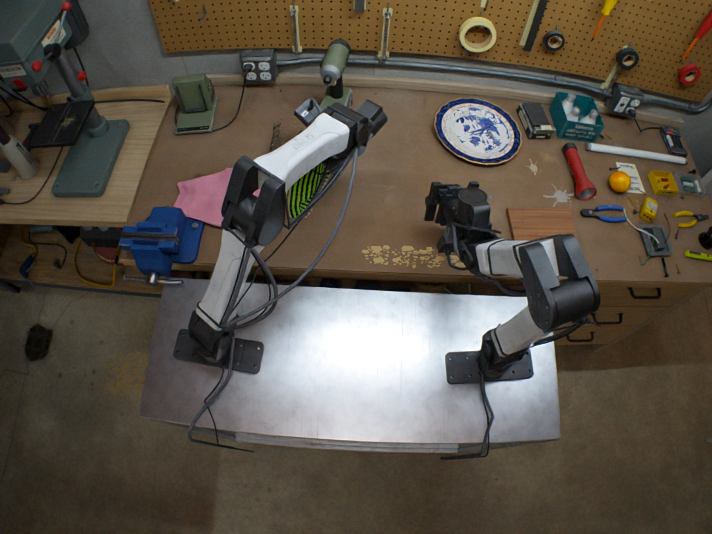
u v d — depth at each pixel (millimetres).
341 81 1172
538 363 933
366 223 1117
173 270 1281
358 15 1106
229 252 732
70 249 1832
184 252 1050
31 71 837
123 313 1908
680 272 1068
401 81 1319
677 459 1618
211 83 1248
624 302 1294
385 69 1306
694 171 1242
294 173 710
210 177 1158
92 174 1204
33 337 1820
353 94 1332
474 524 1533
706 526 1479
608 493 1567
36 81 864
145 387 884
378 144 1239
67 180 1194
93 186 1183
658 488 1561
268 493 1582
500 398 896
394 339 955
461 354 932
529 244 611
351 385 906
